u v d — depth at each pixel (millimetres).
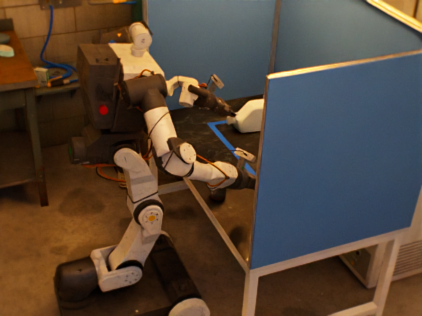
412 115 2349
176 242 3645
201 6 3218
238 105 3549
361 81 2161
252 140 3250
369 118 2271
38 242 3612
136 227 2957
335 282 3420
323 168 2319
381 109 2270
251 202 2822
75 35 4067
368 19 2707
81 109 4367
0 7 3794
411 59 2195
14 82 3326
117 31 2647
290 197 2334
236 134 3294
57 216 3806
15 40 3753
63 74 3985
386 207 2584
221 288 3356
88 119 4431
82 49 2449
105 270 2964
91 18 4048
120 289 3095
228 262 3521
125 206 3904
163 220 3804
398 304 3305
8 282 3350
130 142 2662
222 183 2484
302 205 2383
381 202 2554
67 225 3741
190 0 3176
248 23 3378
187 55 3338
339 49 2946
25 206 3876
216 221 2720
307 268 3502
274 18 3417
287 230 2427
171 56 3305
